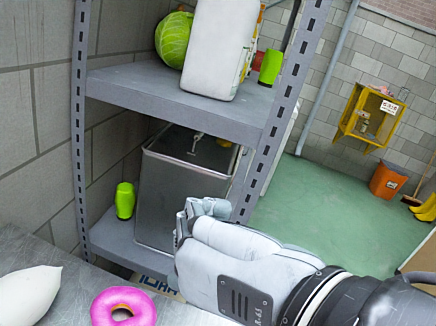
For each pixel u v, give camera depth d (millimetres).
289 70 412
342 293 107
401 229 2522
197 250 165
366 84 2677
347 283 112
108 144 798
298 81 416
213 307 162
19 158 445
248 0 454
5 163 414
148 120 1063
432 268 1548
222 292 151
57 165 574
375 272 1839
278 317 121
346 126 2859
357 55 2754
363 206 2759
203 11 476
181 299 1117
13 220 470
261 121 514
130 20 656
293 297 120
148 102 497
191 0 1016
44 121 485
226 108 530
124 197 821
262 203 2320
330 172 3348
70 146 604
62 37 448
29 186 495
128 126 898
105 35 579
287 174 2956
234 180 1316
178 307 409
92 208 817
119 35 636
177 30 651
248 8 463
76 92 519
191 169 639
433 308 85
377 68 2758
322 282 117
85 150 678
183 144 719
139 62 745
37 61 411
